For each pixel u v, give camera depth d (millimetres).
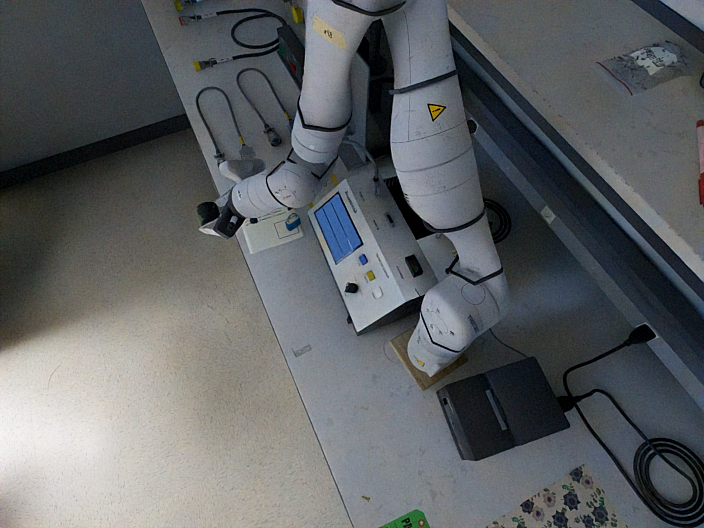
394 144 433
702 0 543
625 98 517
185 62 1233
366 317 786
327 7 357
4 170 1985
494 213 981
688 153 474
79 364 1647
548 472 721
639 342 726
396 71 426
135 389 1601
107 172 2111
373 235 806
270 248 932
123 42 1750
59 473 1464
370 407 771
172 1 1381
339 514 1410
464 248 507
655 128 493
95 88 1857
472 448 649
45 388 1602
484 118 965
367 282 797
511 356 818
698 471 721
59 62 1702
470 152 424
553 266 914
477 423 667
